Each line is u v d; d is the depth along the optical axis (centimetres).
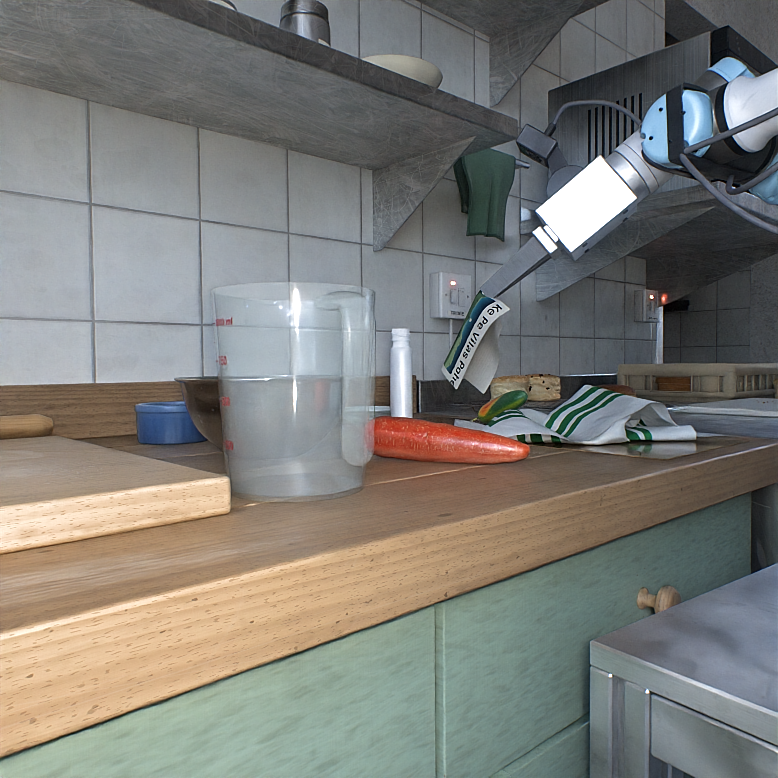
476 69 134.3
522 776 49.4
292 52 73.5
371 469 58.0
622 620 58.8
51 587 27.9
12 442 59.9
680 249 165.8
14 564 31.2
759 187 63.2
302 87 81.1
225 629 29.0
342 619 33.3
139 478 40.4
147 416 77.0
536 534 44.1
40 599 26.5
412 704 41.6
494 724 47.1
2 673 23.3
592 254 138.3
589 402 80.3
